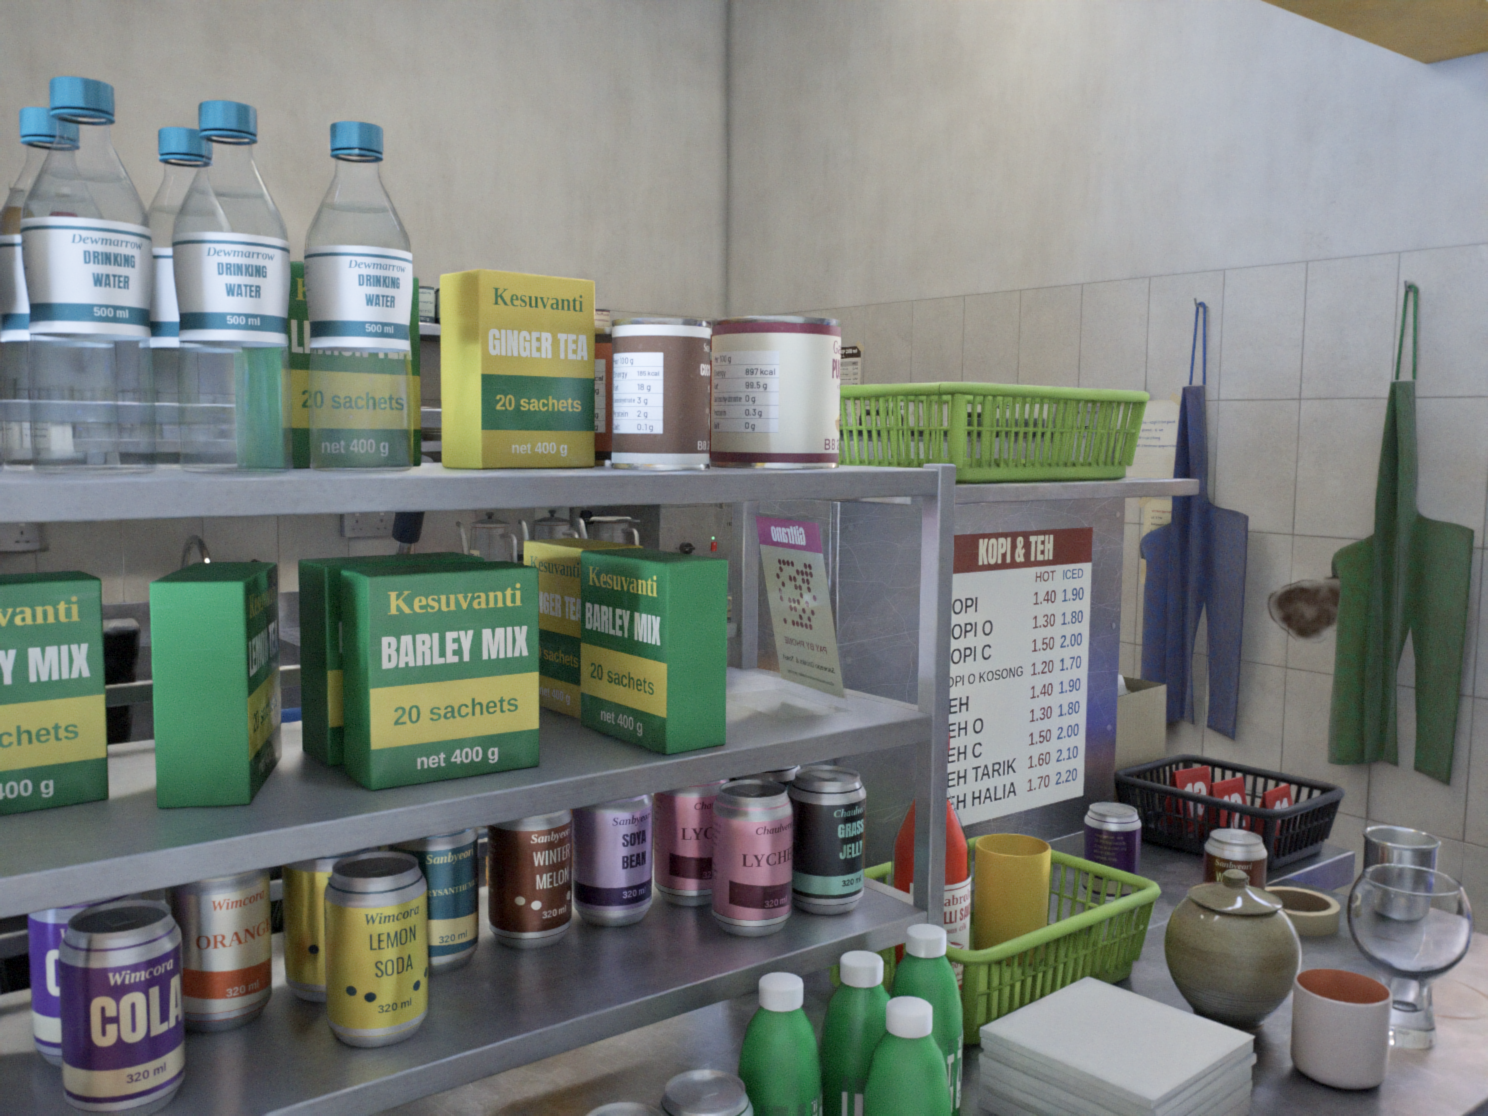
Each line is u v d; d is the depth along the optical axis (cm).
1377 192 274.9
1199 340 308.9
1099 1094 102.2
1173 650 313.5
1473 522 262.9
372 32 368.1
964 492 140.9
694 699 96.2
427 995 88.4
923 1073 89.3
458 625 87.2
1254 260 297.4
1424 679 271.3
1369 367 277.7
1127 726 190.5
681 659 95.2
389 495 79.1
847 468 107.6
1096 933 142.4
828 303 410.3
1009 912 138.7
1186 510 310.1
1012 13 347.9
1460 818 267.7
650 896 108.9
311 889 91.1
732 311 448.7
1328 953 144.7
